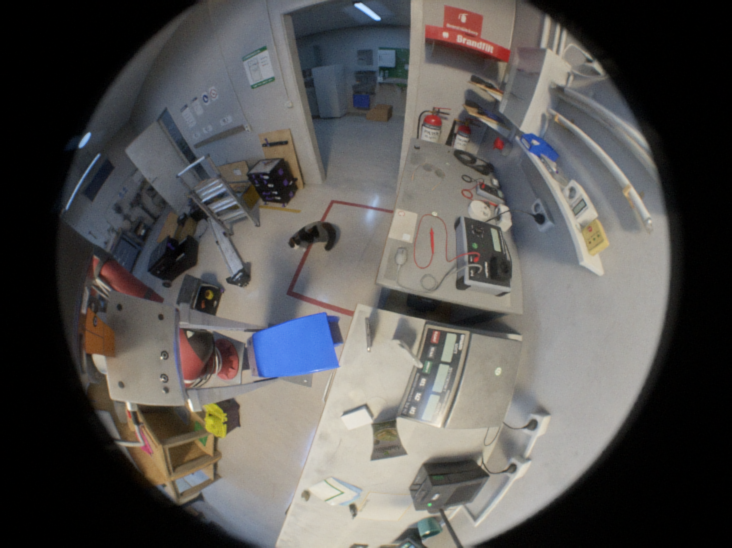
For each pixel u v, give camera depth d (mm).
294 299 1452
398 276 562
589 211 155
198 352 288
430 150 918
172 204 2102
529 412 218
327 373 1168
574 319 215
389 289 625
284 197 1836
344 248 1657
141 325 55
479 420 257
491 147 863
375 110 2913
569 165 239
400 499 176
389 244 616
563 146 241
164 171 1617
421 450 295
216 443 668
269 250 1693
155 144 1116
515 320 499
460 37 263
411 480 229
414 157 873
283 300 1449
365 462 285
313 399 1064
